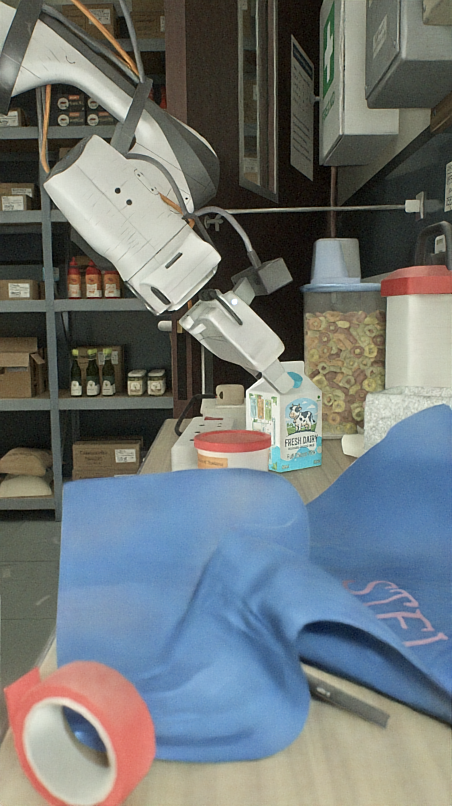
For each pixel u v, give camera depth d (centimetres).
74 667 24.1
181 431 101.6
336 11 134.9
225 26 125.4
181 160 73.8
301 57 171.0
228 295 65.6
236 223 70.8
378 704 30.2
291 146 165.8
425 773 25.7
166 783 25.3
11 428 388.2
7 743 27.8
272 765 26.3
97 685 23.1
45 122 78.6
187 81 111.6
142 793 24.8
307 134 178.5
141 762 22.9
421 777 25.5
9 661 206.6
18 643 217.9
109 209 66.1
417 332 60.8
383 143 140.8
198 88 115.6
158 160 73.9
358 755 26.8
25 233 372.6
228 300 65.0
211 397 100.8
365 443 49.9
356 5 130.7
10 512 363.9
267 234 151.7
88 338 381.8
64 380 384.8
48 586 263.6
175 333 117.3
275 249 157.3
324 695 30.1
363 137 135.7
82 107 325.7
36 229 372.2
